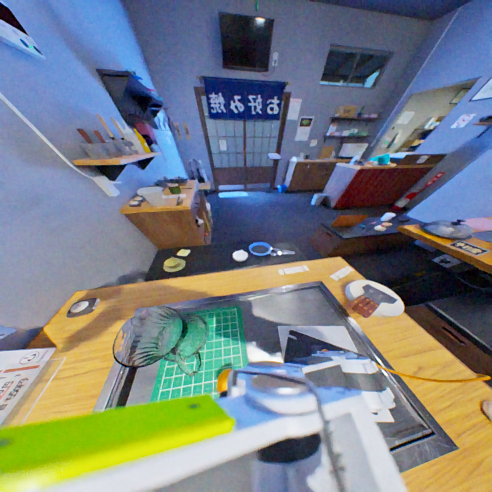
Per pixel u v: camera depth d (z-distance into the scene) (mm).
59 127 578
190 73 1990
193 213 990
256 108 2378
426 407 288
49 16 631
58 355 356
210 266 935
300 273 582
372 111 2733
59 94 606
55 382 316
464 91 2715
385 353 361
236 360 357
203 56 1891
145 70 1739
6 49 460
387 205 2867
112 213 767
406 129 3119
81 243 574
